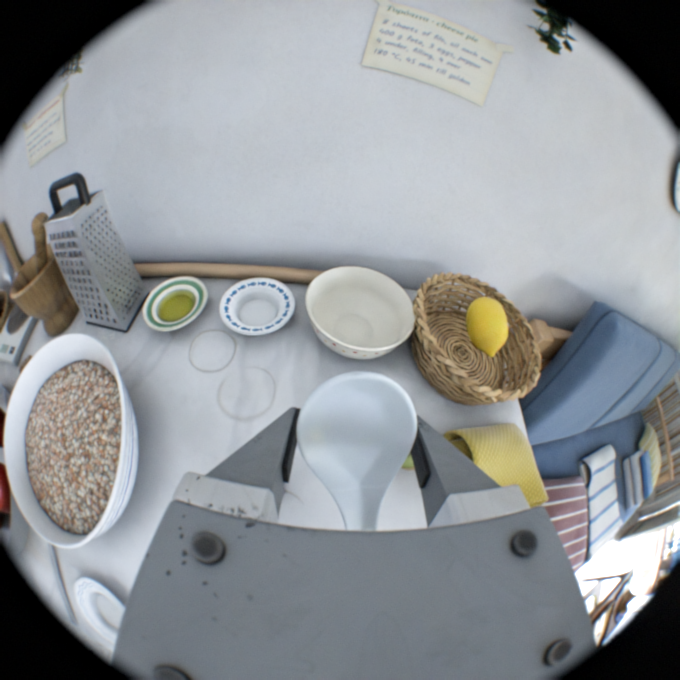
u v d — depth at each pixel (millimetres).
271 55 147
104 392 201
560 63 87
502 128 211
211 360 310
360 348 287
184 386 283
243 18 91
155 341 306
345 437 96
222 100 186
